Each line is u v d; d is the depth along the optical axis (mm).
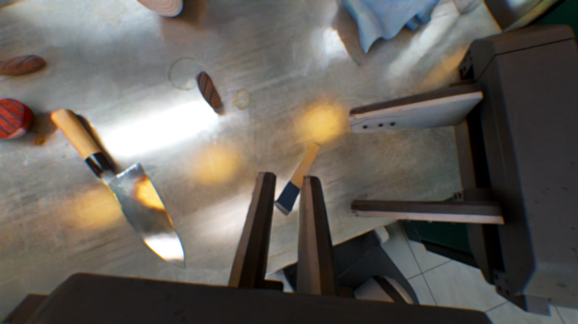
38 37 359
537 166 73
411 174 321
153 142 330
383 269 986
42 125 334
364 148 328
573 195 68
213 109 338
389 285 572
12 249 304
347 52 354
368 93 343
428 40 358
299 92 343
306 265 66
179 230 308
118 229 309
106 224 310
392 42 357
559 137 73
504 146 82
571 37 77
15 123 306
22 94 343
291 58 353
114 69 350
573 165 70
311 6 369
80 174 322
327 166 323
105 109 339
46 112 338
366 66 350
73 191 318
